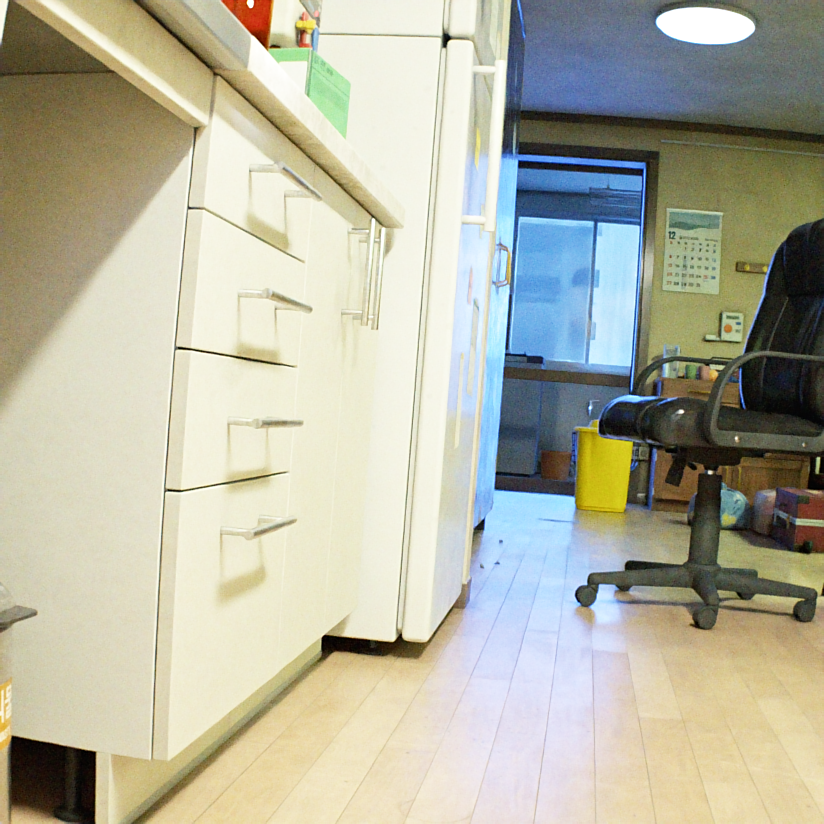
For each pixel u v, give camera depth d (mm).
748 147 6858
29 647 1194
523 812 1399
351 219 1884
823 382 2902
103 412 1183
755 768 1620
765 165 6851
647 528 5391
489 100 2607
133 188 1180
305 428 1685
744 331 6867
